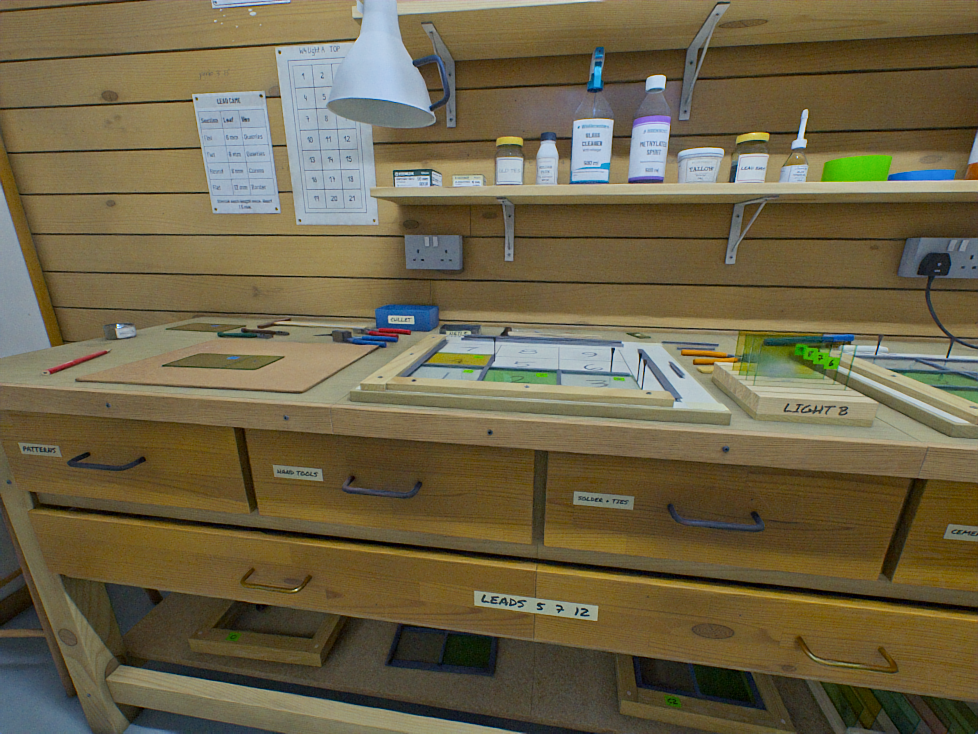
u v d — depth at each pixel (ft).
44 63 3.750
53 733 3.252
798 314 3.437
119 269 4.236
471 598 2.274
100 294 4.352
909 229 3.157
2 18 3.690
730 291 3.462
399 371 2.142
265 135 3.644
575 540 2.074
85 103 3.800
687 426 1.759
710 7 2.507
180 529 2.446
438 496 2.117
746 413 1.897
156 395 2.066
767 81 3.026
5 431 2.423
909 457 1.624
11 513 2.663
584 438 1.799
